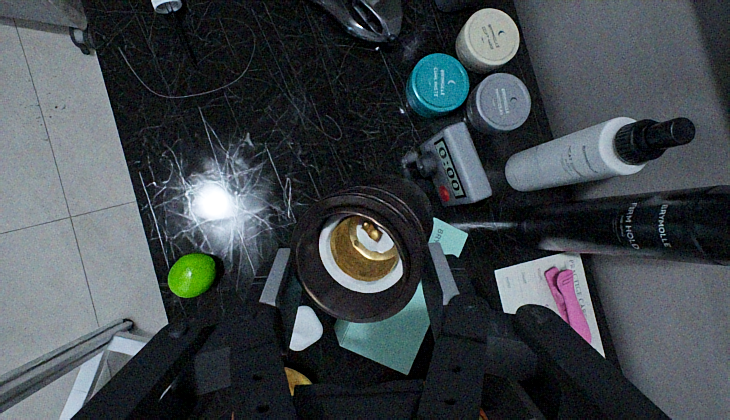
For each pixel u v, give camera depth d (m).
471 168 0.351
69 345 0.846
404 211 0.141
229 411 0.383
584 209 0.340
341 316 0.141
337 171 0.415
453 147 0.351
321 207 0.137
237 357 0.096
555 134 0.475
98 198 1.110
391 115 0.428
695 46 0.302
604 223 0.312
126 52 0.390
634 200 0.294
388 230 0.129
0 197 1.074
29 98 1.101
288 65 0.414
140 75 0.391
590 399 0.088
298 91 0.414
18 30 1.109
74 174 1.105
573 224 0.348
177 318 0.381
